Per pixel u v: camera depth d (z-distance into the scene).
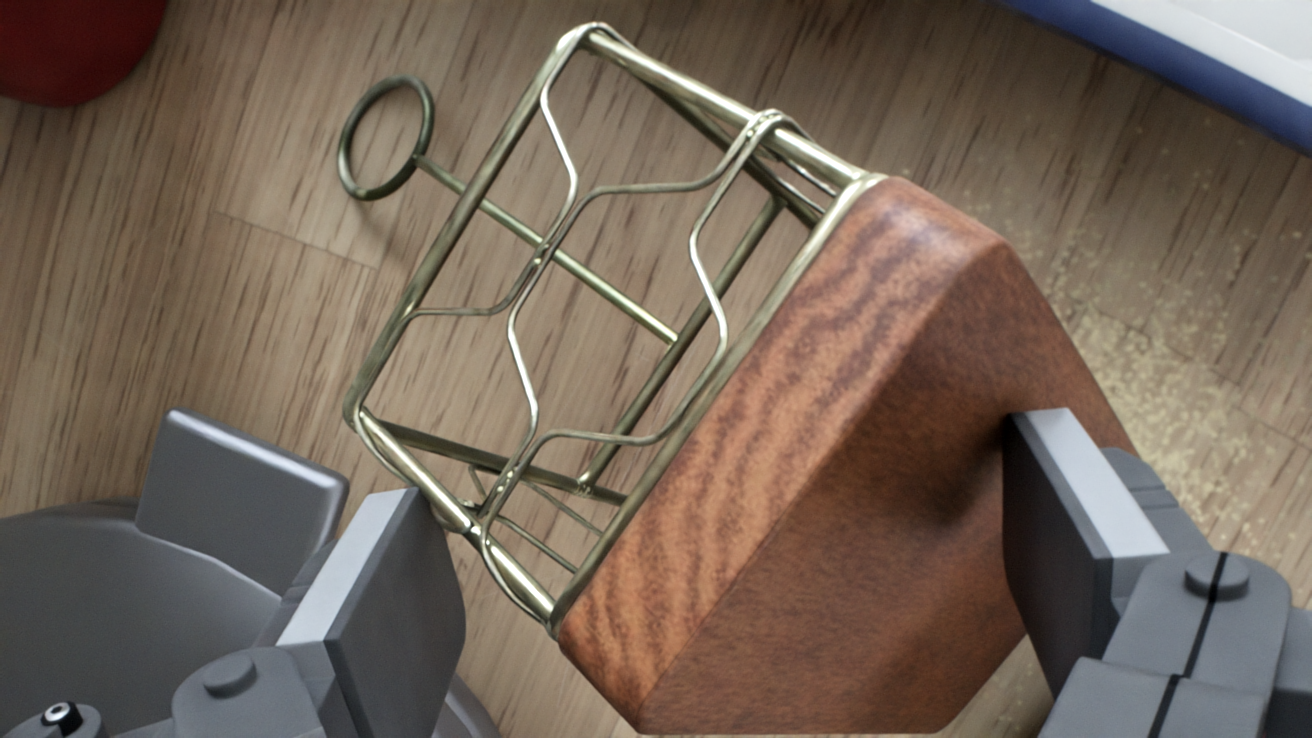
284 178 0.219
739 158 0.099
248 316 0.231
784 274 0.097
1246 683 0.067
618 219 0.204
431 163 0.195
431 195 0.212
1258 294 0.176
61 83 0.206
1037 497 0.103
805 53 0.184
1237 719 0.057
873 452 0.099
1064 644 0.099
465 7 0.197
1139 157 0.174
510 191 0.208
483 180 0.120
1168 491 0.099
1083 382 0.120
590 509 0.225
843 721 0.151
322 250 0.222
